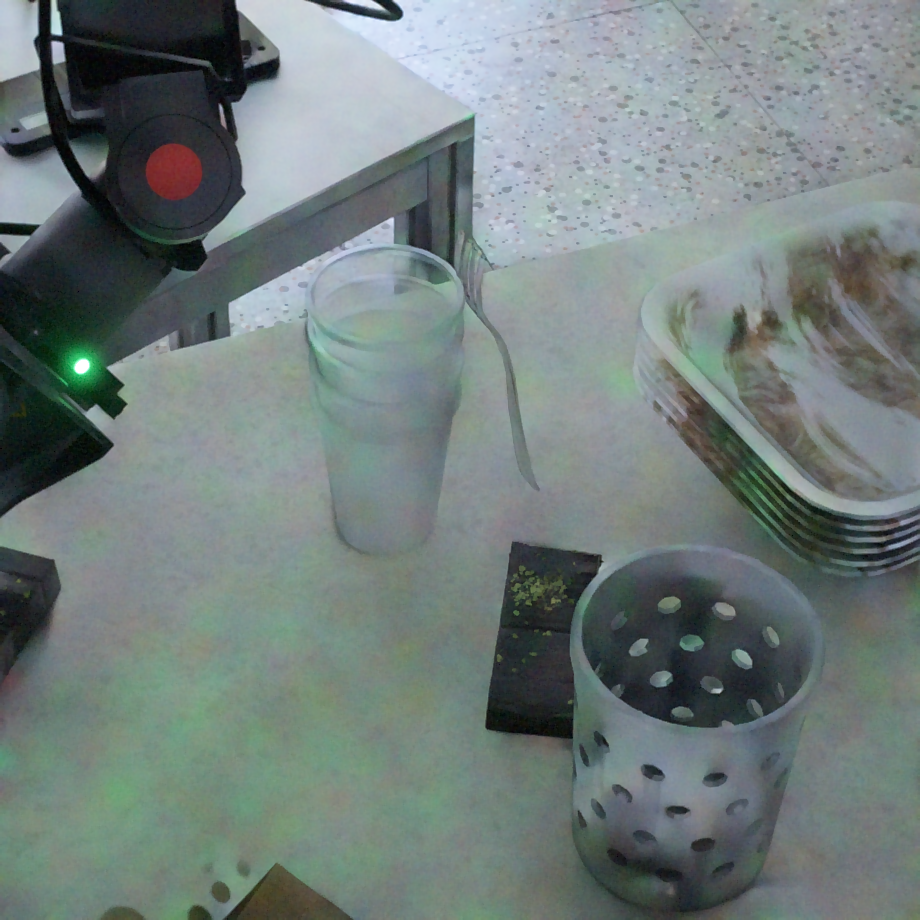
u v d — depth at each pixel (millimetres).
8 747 1023
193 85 915
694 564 941
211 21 977
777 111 2491
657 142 2445
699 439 1108
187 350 1224
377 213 1434
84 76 980
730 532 1131
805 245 1177
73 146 1409
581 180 2392
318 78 1468
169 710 1041
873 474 1096
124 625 1078
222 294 1373
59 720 1035
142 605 1088
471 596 1096
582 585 1075
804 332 1172
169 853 982
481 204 2359
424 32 2592
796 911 967
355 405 1028
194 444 1170
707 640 971
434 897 968
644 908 966
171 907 962
